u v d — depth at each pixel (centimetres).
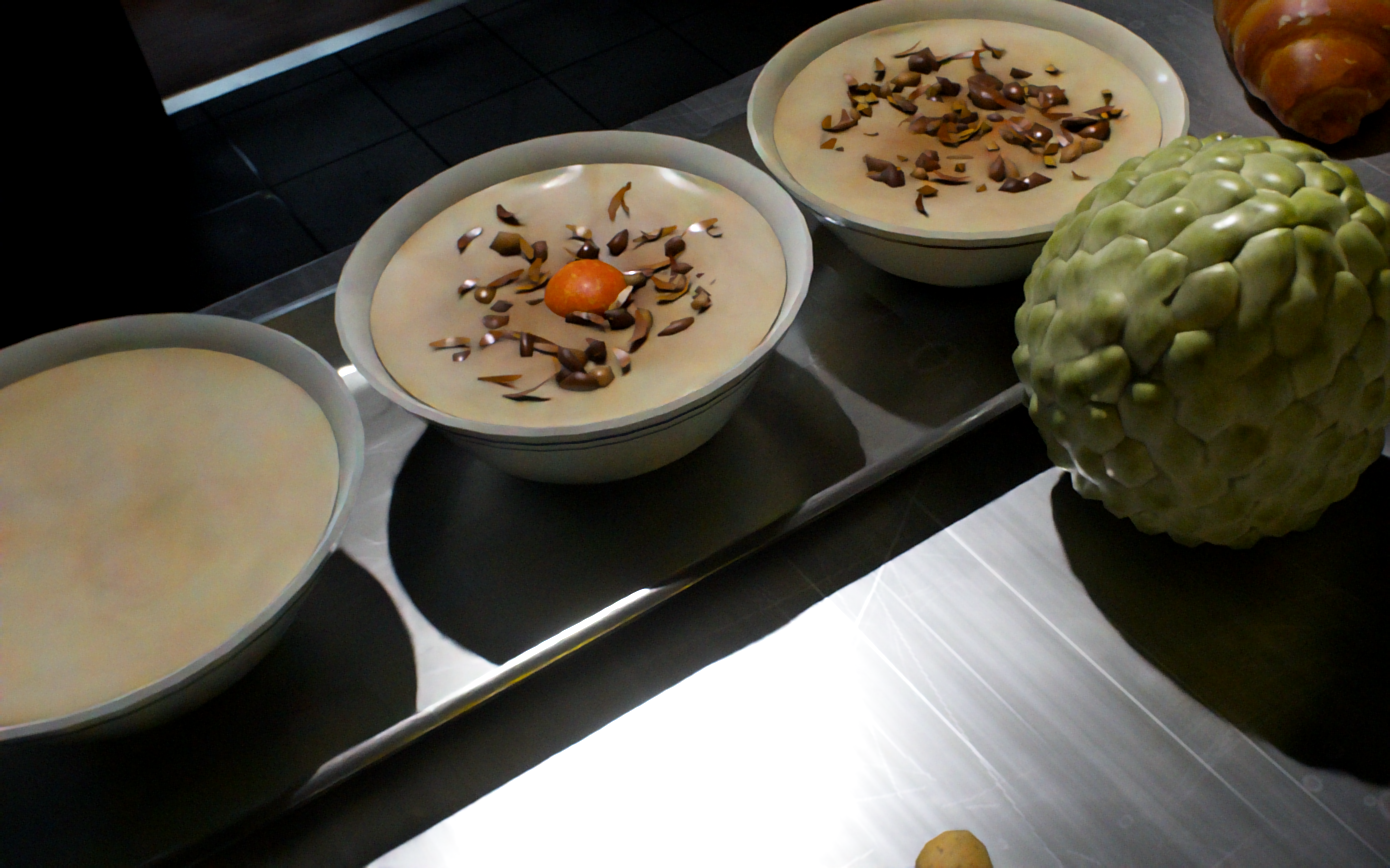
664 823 33.3
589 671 36.3
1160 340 31.7
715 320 37.9
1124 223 32.7
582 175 42.4
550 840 33.1
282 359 37.3
